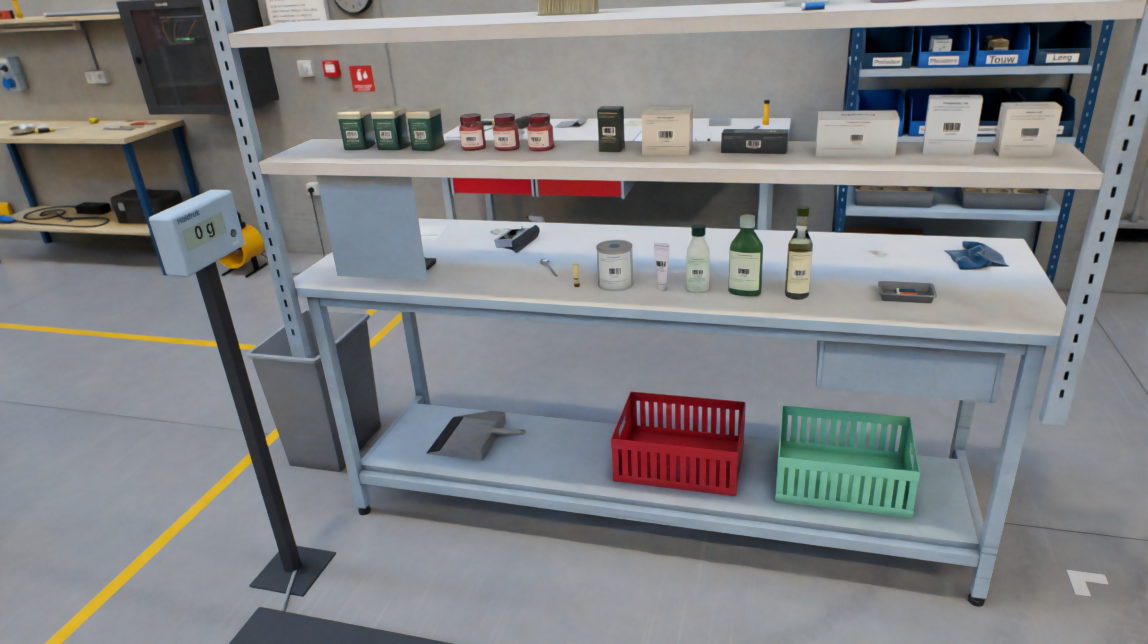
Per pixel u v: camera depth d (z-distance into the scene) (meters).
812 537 2.354
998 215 3.645
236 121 2.180
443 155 2.156
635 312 2.147
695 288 2.204
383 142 2.241
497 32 1.873
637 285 2.283
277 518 2.481
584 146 2.150
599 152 2.081
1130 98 1.588
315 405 2.935
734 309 2.102
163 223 1.937
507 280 2.376
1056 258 3.658
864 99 3.903
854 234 2.543
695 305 2.139
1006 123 1.787
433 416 3.030
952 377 2.067
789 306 2.098
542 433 2.880
